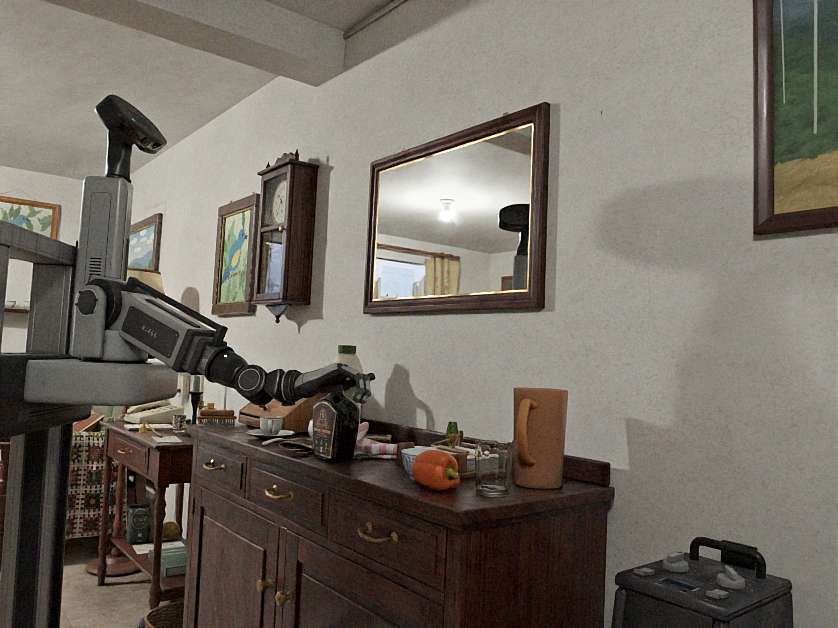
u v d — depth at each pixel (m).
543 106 1.598
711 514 1.220
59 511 1.638
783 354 1.144
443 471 1.235
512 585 1.190
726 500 1.201
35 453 1.614
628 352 1.388
